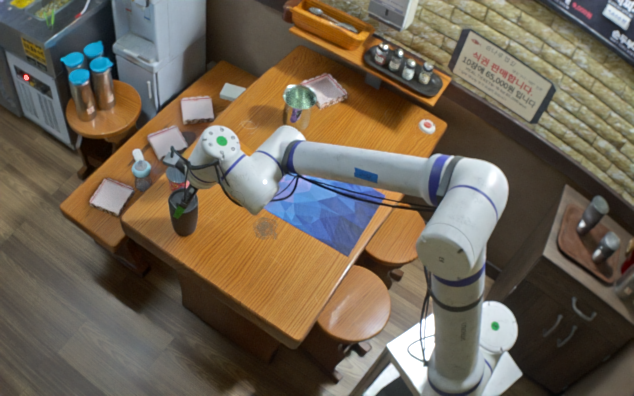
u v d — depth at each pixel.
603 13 1.329
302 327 1.656
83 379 2.277
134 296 2.485
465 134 2.128
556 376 2.107
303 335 1.643
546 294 1.854
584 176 1.816
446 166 1.132
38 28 2.228
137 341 2.377
